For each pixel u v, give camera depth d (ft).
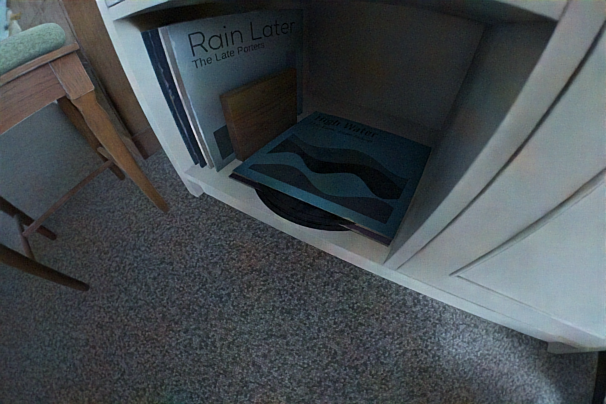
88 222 1.560
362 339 1.104
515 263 0.579
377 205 1.261
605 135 0.214
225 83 1.103
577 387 0.653
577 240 0.383
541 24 0.205
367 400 0.865
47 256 1.308
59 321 0.994
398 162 1.504
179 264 1.379
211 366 0.977
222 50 0.940
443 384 0.883
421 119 1.910
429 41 1.296
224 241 1.504
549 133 0.289
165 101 1.070
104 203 1.700
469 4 0.301
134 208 1.669
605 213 0.293
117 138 1.005
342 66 1.860
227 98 1.095
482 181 0.463
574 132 0.254
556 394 0.672
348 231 1.201
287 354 1.050
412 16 1.189
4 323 0.859
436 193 0.726
